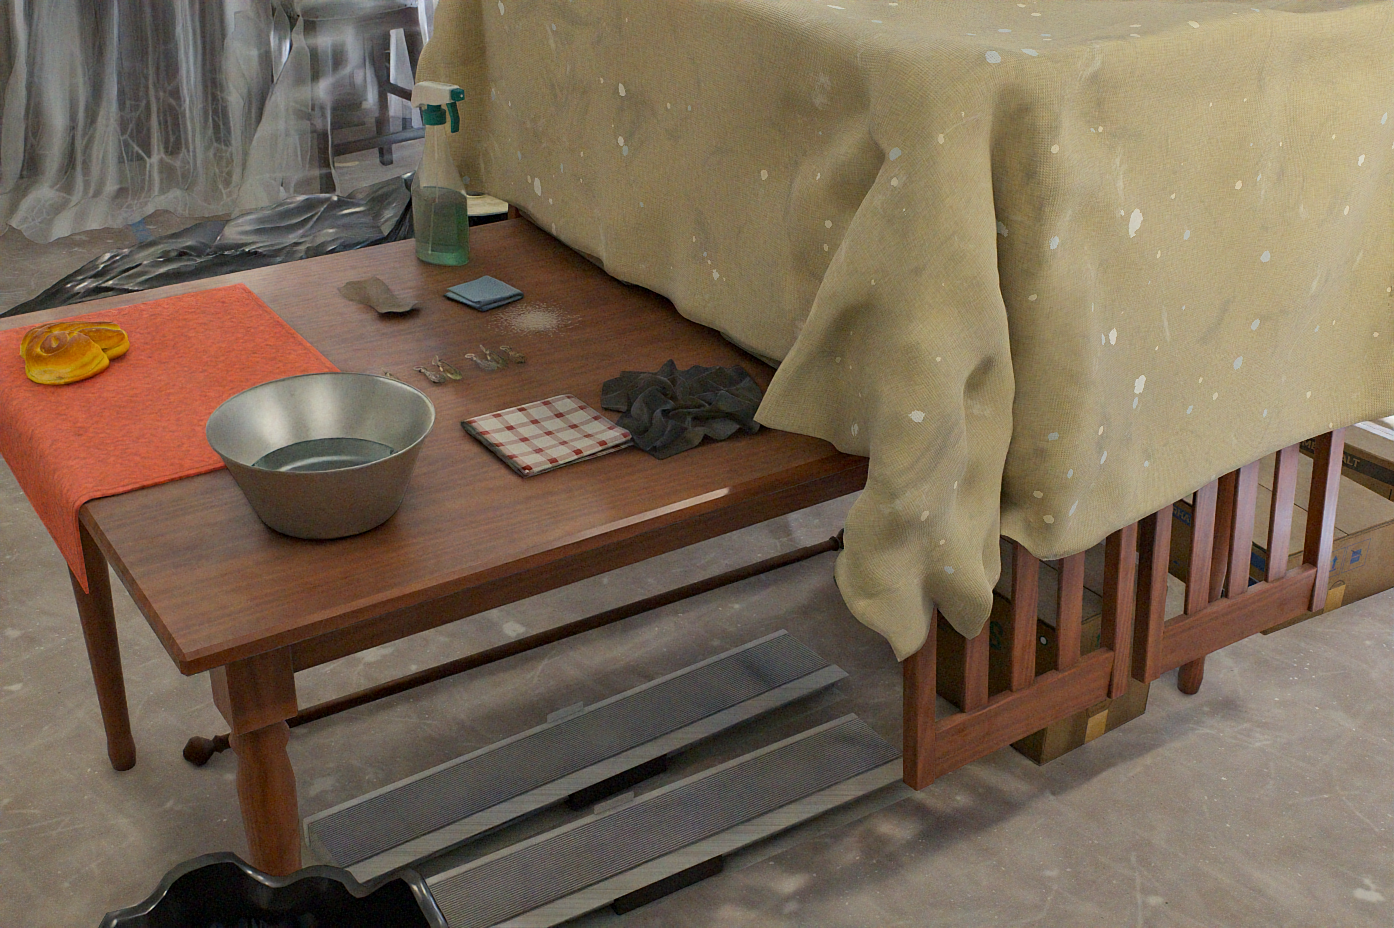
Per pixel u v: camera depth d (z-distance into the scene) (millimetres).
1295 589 2584
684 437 2042
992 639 2705
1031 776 2669
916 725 2172
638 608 3037
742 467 1982
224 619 1668
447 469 1962
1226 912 2398
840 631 3033
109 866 2436
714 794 2542
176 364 2201
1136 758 2716
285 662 1750
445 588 1755
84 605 2473
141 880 2411
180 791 2591
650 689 2779
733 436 2054
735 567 3225
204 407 2087
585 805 2574
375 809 2491
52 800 2565
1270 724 2804
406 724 2758
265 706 1759
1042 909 2396
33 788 2590
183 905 1609
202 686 2840
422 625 1854
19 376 2155
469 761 2598
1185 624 2450
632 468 1974
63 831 2502
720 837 2451
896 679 2902
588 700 2829
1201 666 2852
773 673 2828
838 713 2810
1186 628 2456
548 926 2281
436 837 2438
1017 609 2234
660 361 2250
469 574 1766
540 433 2034
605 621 3003
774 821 2486
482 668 2906
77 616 3024
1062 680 2324
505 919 2294
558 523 1854
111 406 2085
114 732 2594
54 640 2954
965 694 2225
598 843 2434
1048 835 2542
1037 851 2509
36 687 2826
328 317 2362
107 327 2206
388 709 2794
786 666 2848
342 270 2525
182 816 2538
